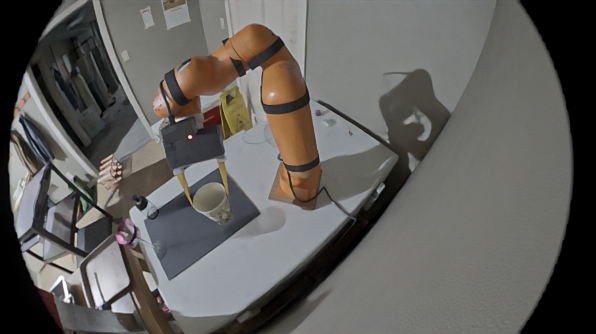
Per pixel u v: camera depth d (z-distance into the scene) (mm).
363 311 118
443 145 366
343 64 859
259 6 978
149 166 1882
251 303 482
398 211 405
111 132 2336
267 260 566
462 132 226
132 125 2394
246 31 278
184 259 545
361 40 699
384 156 828
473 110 209
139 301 403
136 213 637
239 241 602
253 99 1823
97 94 2493
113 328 222
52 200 1107
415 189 387
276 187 718
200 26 1693
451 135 323
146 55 1465
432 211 162
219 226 627
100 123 2294
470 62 394
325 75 993
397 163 946
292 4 812
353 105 973
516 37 62
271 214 664
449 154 245
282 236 616
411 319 59
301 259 570
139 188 1696
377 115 887
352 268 356
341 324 127
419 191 319
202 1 1394
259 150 845
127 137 2221
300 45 961
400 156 906
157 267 516
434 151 482
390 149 937
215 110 2113
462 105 364
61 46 1152
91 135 2223
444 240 93
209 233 610
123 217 1471
